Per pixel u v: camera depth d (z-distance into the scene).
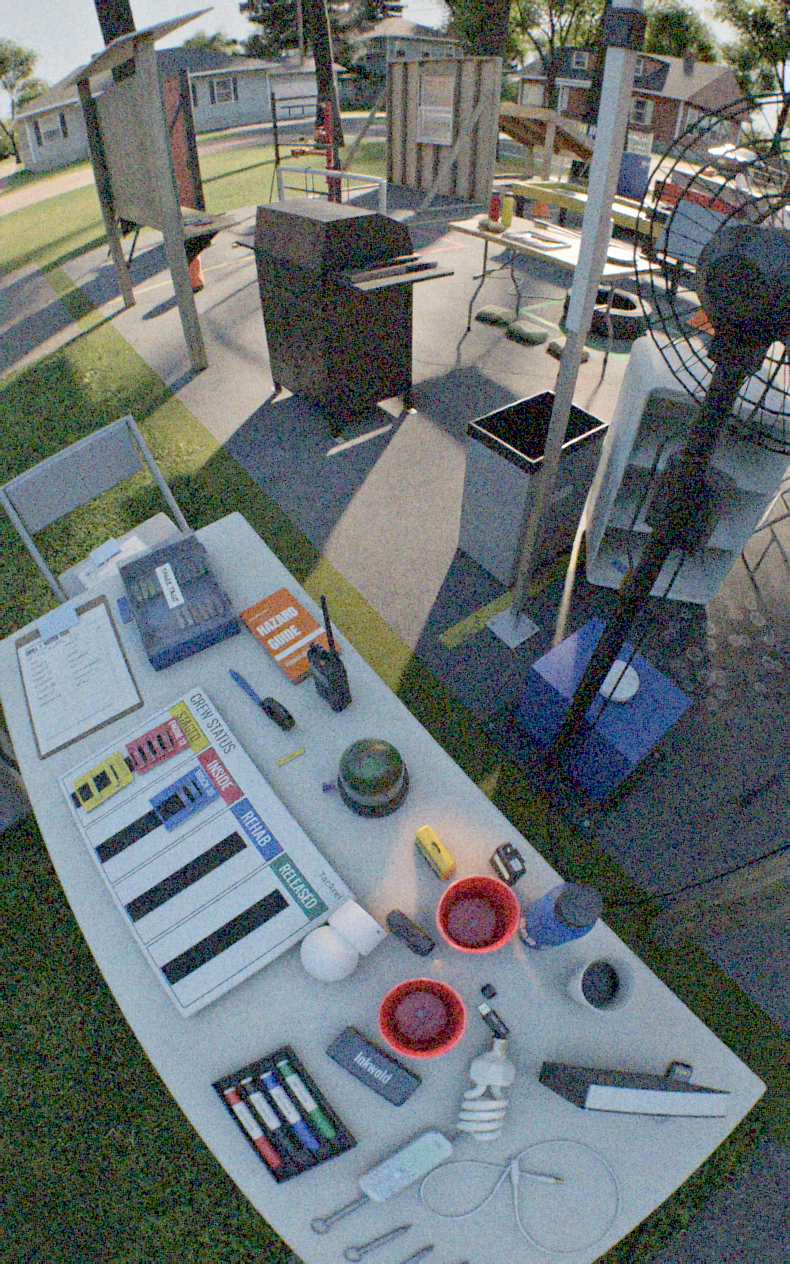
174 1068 0.575
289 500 2.369
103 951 0.666
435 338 3.407
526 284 4.204
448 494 2.409
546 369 3.186
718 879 1.428
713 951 1.298
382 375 2.557
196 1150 0.943
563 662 1.510
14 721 0.888
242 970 0.657
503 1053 0.587
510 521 1.866
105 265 5.074
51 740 0.866
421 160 6.730
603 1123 0.545
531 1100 0.572
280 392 2.942
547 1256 0.420
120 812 0.784
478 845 0.803
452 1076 0.596
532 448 2.099
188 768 0.839
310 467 2.513
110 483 1.473
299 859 0.761
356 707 0.942
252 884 0.734
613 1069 0.594
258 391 2.960
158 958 0.654
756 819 1.537
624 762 1.358
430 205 6.310
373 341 2.380
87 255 5.552
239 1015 0.634
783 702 1.799
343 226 1.865
